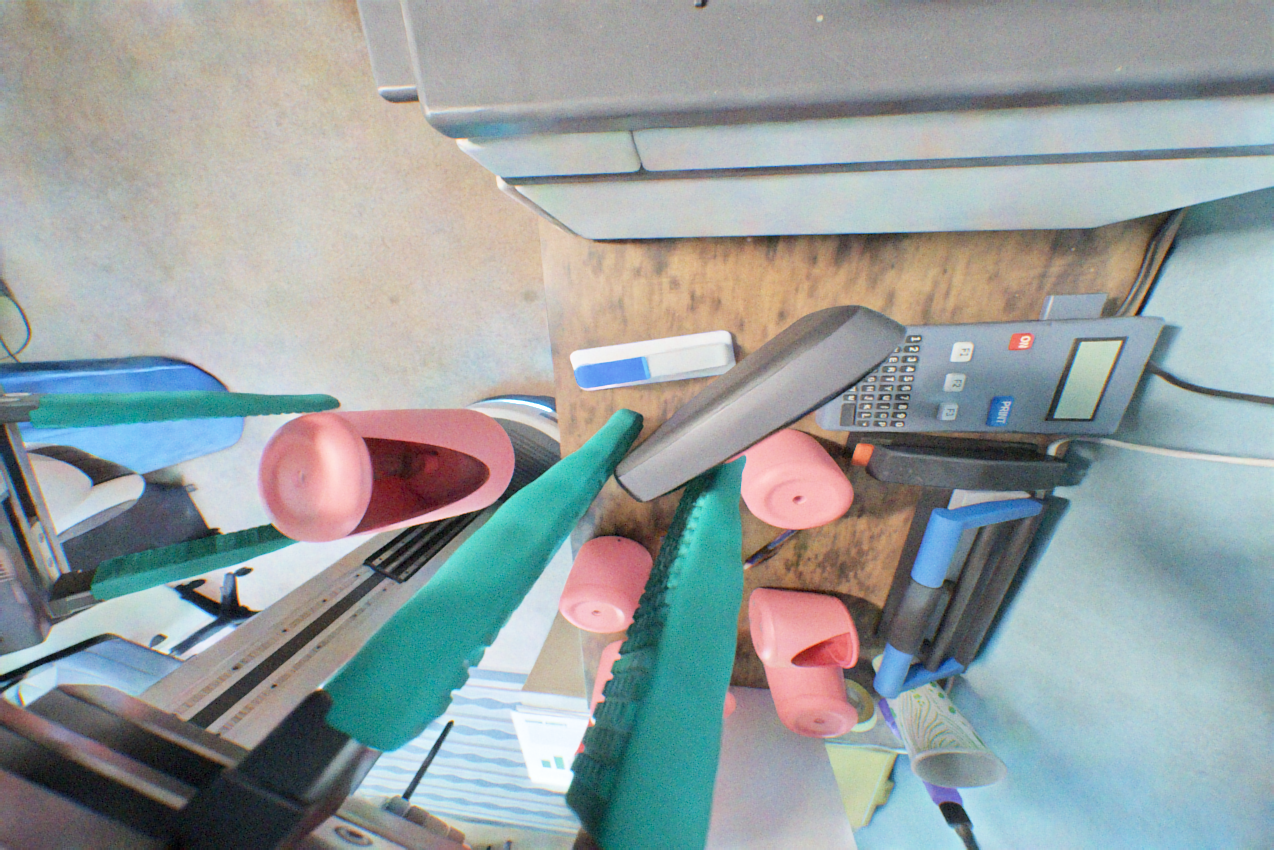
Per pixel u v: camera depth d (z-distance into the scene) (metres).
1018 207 0.200
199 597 1.651
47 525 0.137
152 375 1.133
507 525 0.056
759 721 0.445
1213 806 0.233
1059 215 0.215
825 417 0.302
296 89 0.905
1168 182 0.163
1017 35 0.093
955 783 0.347
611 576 0.343
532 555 0.053
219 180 1.012
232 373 1.258
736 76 0.102
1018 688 0.370
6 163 1.062
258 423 1.330
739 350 0.315
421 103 0.114
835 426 0.300
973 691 0.426
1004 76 0.096
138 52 0.913
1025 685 0.363
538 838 2.429
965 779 0.347
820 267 0.283
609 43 0.103
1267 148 0.132
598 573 0.345
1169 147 0.130
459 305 1.072
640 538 0.408
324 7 0.835
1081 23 0.091
